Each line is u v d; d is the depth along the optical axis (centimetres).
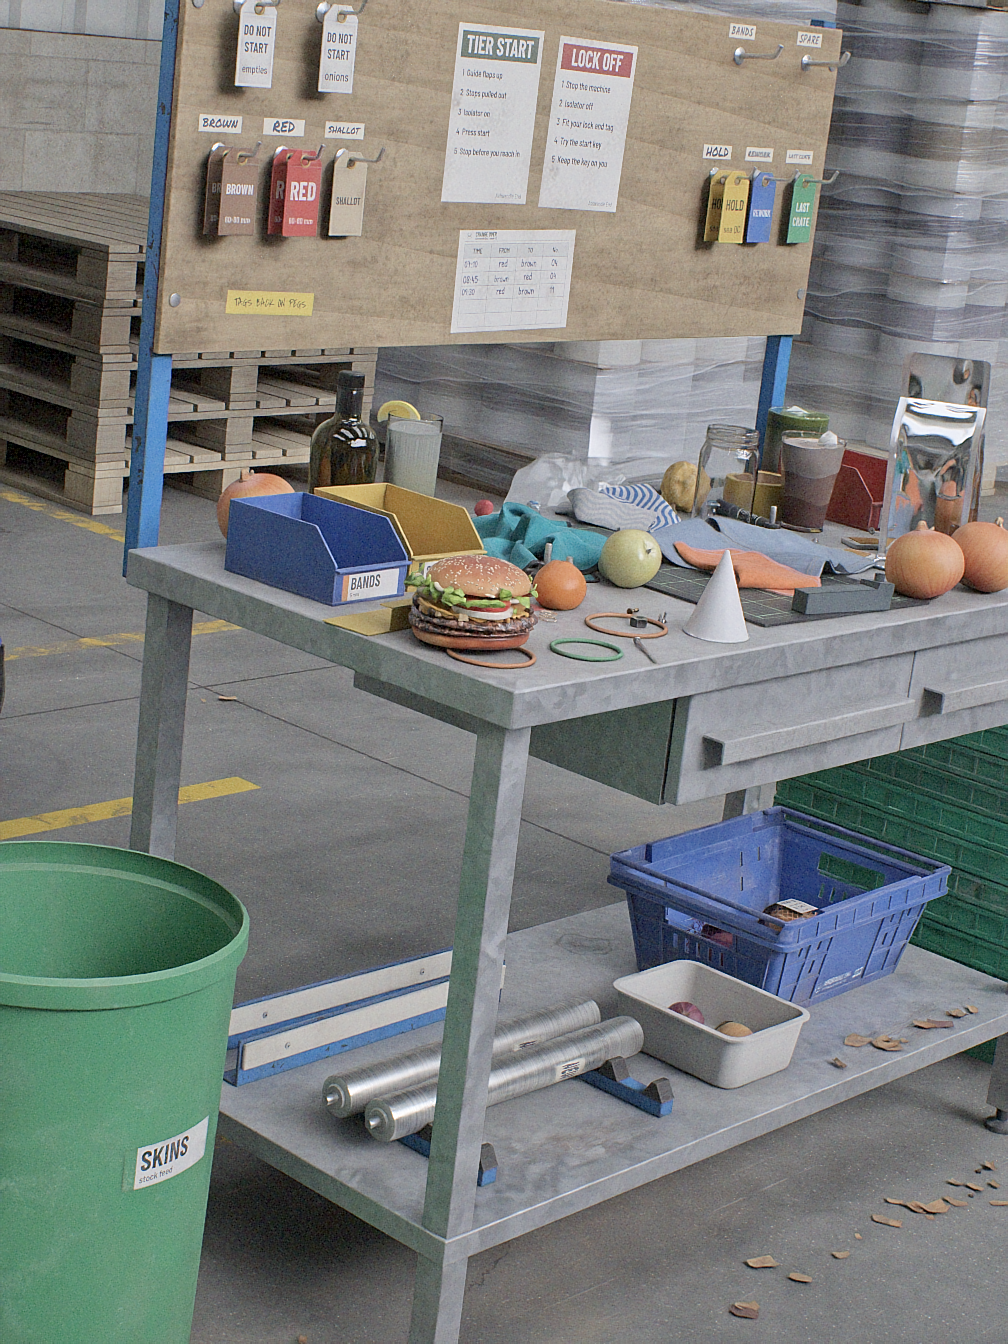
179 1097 235.7
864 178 799.6
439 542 276.9
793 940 307.2
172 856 280.2
